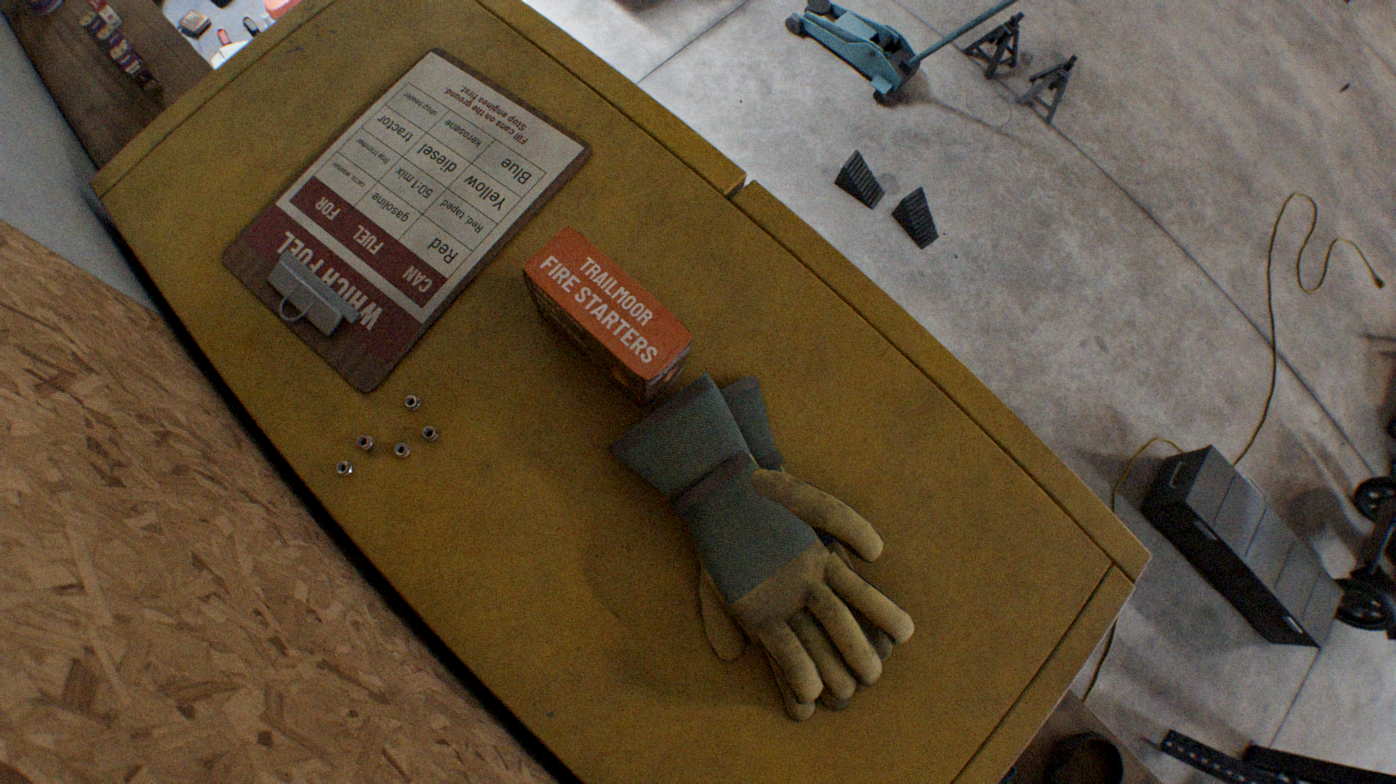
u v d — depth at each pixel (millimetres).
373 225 601
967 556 544
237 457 498
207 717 232
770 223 619
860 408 574
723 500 523
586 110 640
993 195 2510
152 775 181
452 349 577
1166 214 2533
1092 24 2793
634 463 534
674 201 617
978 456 566
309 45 658
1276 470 2263
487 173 616
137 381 426
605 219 611
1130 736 2009
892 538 547
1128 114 2659
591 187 619
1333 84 2852
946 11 2751
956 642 527
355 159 618
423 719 406
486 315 585
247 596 342
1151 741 2003
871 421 571
